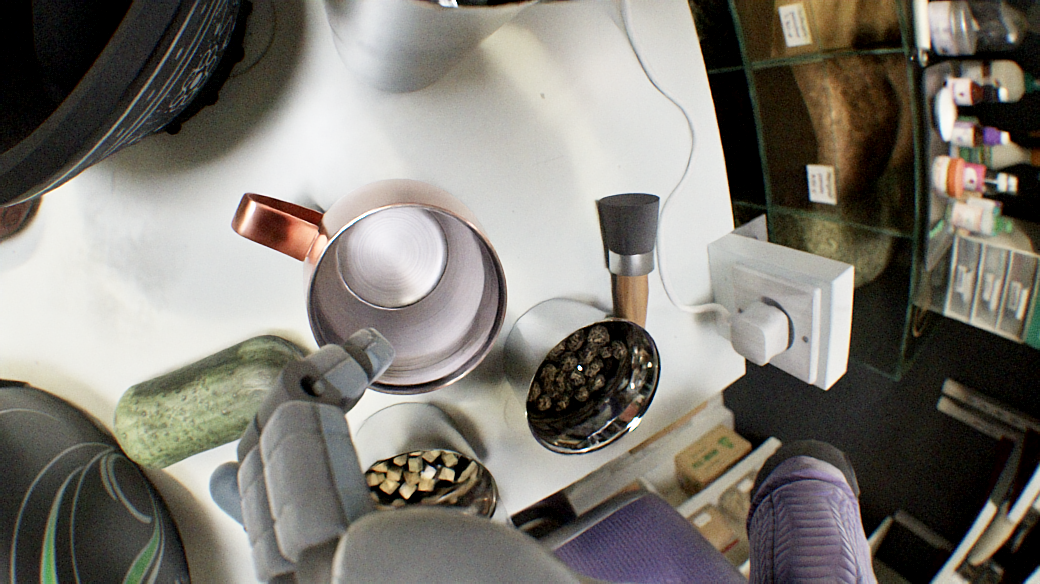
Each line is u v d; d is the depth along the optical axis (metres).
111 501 0.160
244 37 0.197
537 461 0.339
